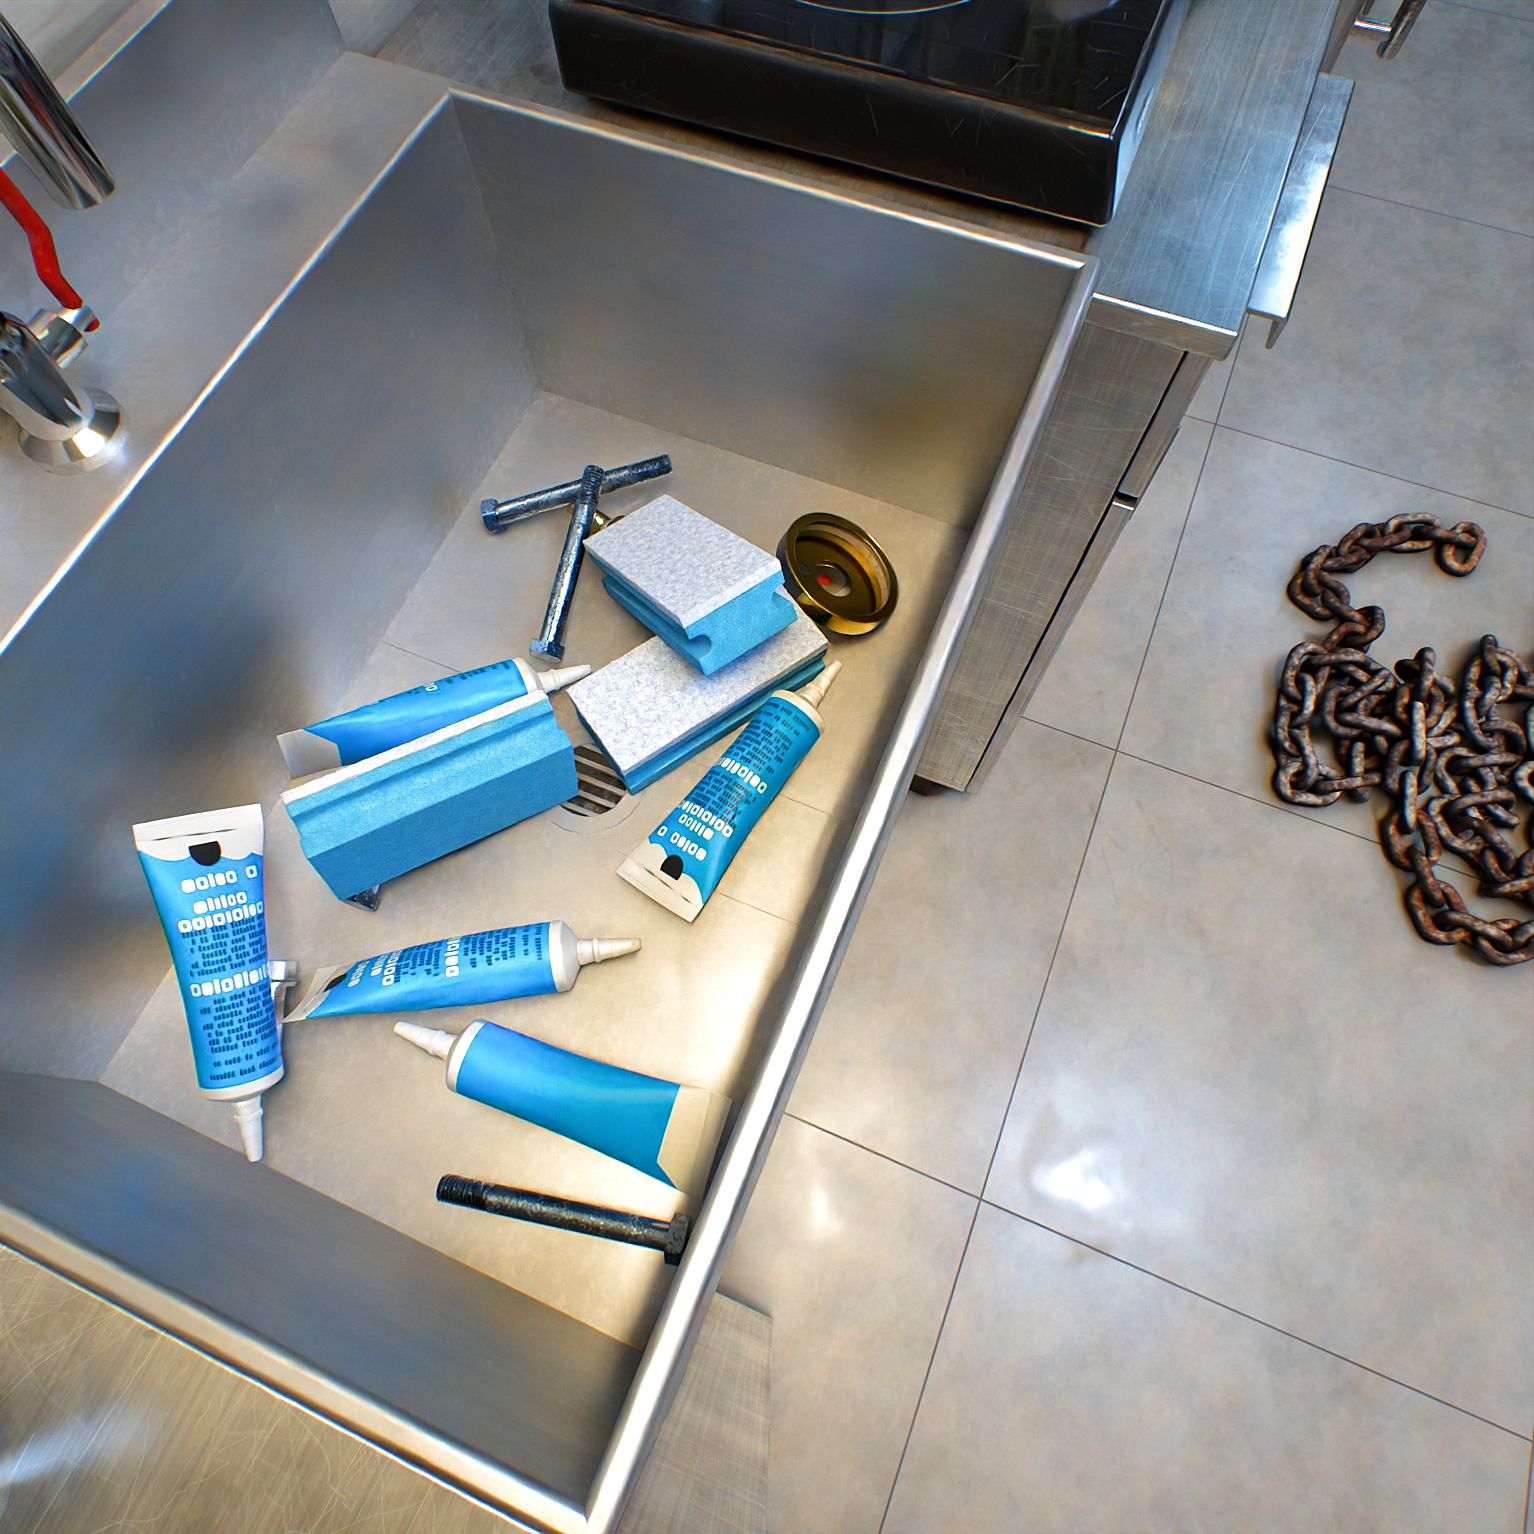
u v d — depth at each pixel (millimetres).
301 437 555
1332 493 1478
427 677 689
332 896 629
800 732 627
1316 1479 1006
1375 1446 1016
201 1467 337
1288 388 1557
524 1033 594
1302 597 1389
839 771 657
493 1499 308
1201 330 533
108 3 468
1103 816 1285
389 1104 579
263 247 522
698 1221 339
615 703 628
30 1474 337
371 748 607
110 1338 353
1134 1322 1062
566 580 682
